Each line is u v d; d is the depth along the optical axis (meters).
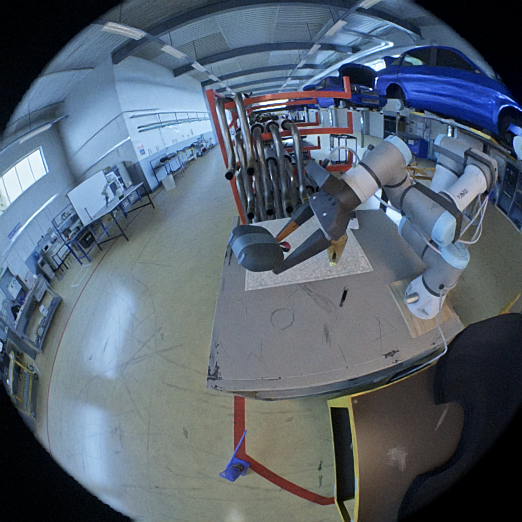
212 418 0.968
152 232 3.283
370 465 0.238
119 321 1.741
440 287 0.279
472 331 0.274
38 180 2.327
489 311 0.863
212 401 1.075
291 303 0.491
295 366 0.365
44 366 0.972
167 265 2.376
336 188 0.234
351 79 3.346
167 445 0.745
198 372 1.265
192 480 0.515
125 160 4.784
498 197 1.797
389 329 0.372
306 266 0.573
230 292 0.554
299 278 0.544
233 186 1.129
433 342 0.303
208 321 1.633
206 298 1.842
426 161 4.591
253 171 0.833
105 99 2.787
